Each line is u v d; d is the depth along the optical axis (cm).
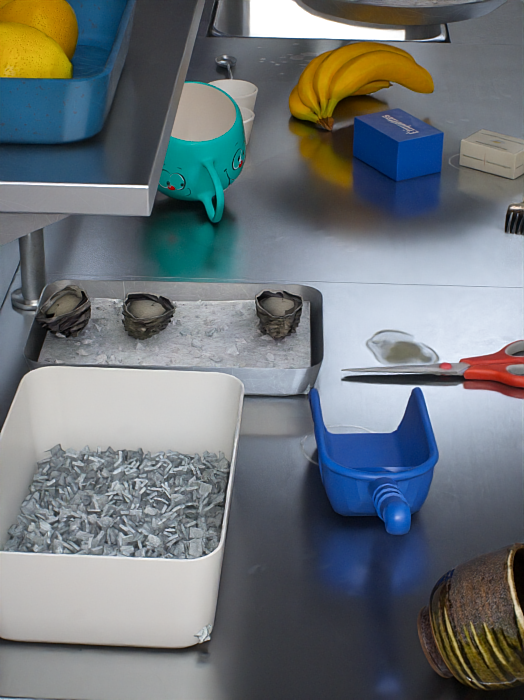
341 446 136.1
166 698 108.1
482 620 104.1
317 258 169.5
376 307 159.7
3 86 93.4
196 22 121.3
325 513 127.7
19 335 153.5
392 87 217.6
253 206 181.4
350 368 148.6
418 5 193.9
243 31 271.1
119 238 173.3
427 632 108.2
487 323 156.9
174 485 130.6
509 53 231.3
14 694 108.3
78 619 111.2
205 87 180.4
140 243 172.3
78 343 147.1
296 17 269.8
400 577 120.4
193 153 174.4
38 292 158.5
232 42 234.1
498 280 165.4
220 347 146.7
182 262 168.2
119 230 175.2
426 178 189.4
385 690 109.1
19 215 94.2
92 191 91.4
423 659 112.1
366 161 193.0
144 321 145.3
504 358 148.4
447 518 127.3
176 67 109.3
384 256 170.2
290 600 117.8
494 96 215.0
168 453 132.7
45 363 141.6
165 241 172.8
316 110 203.3
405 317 157.8
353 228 176.4
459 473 133.1
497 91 216.8
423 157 188.8
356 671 110.8
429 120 206.6
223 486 129.0
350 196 184.3
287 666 111.2
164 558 118.8
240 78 220.1
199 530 121.8
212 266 167.5
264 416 140.8
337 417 140.8
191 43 117.2
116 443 133.2
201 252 170.5
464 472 133.3
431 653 107.9
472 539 124.9
